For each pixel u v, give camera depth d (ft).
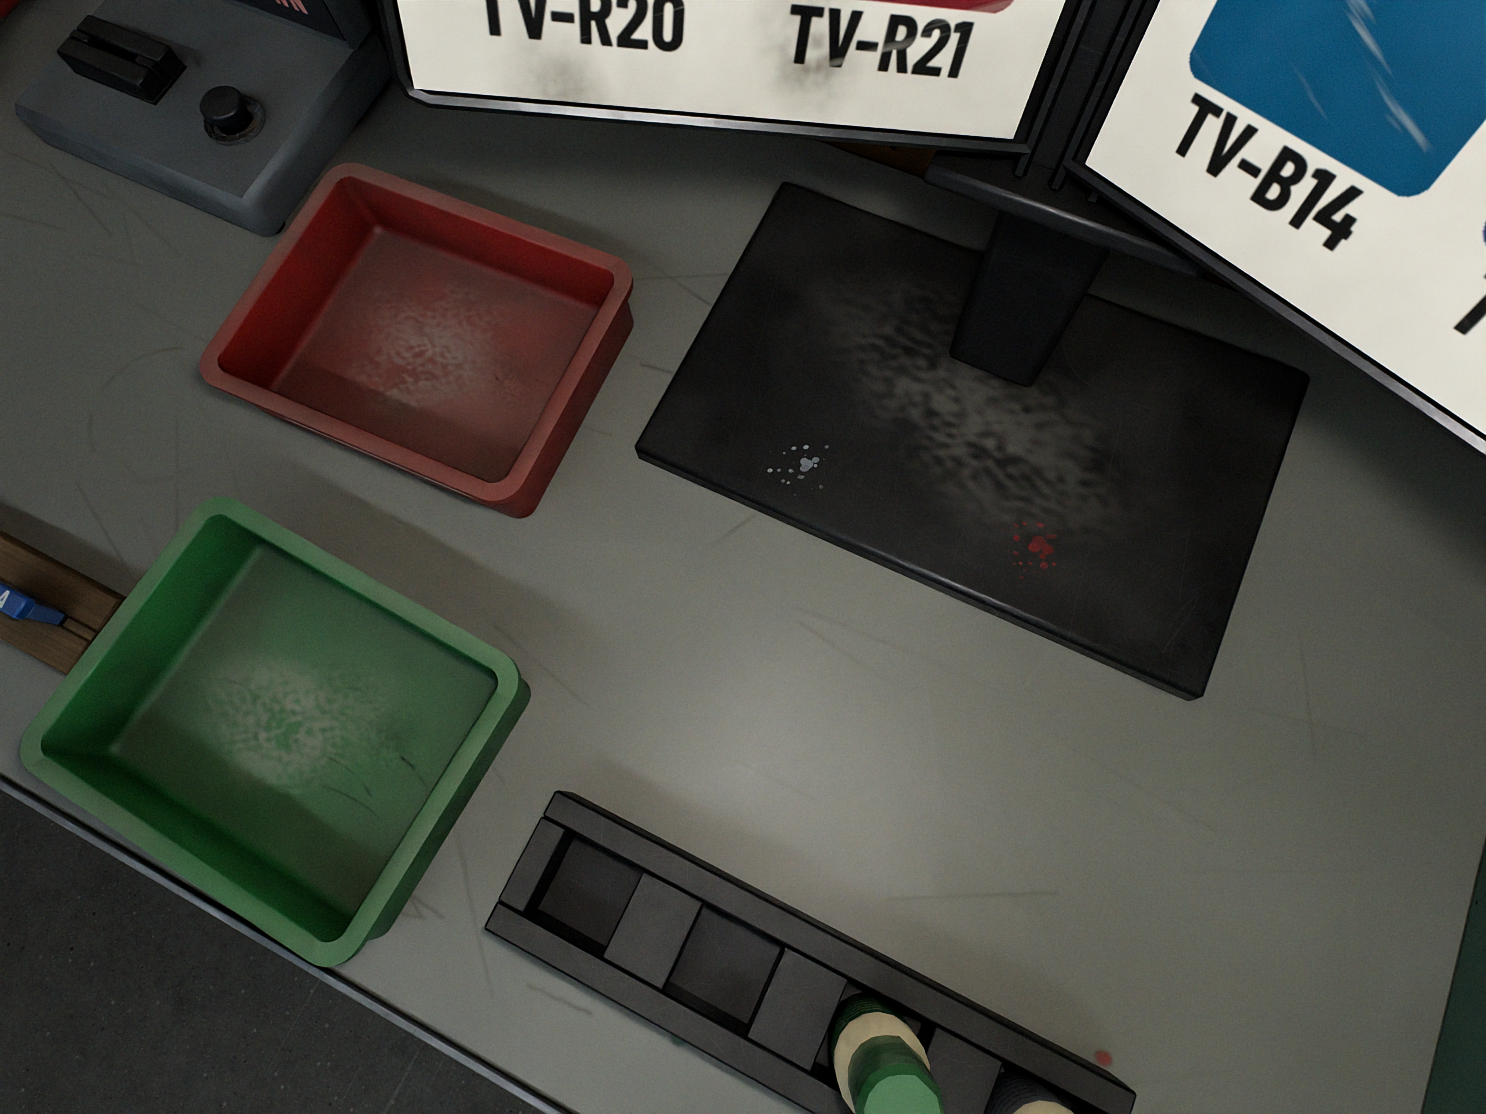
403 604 1.130
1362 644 1.194
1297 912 1.099
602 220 1.452
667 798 1.172
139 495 1.337
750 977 1.088
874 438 1.272
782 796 1.166
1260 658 1.194
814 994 1.014
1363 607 1.209
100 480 1.347
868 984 1.015
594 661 1.231
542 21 0.668
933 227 1.421
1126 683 1.192
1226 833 1.130
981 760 1.169
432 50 0.681
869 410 1.286
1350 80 0.576
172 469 1.348
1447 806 1.128
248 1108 3.777
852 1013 0.983
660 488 1.305
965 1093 0.978
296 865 1.156
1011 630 1.220
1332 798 1.137
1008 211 0.798
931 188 1.443
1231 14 0.615
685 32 0.679
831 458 1.265
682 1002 1.019
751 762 1.181
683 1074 1.073
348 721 1.210
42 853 4.133
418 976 1.119
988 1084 0.980
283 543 1.163
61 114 1.432
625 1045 1.086
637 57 0.693
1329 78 0.585
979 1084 0.980
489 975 1.116
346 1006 3.881
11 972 3.981
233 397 1.381
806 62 0.702
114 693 1.172
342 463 1.339
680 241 1.433
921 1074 0.779
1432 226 0.575
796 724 1.194
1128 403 1.272
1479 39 0.517
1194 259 0.713
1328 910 1.098
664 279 1.413
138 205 1.500
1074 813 1.145
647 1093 1.069
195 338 1.416
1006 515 1.229
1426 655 1.186
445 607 1.264
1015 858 1.131
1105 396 1.277
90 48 1.412
